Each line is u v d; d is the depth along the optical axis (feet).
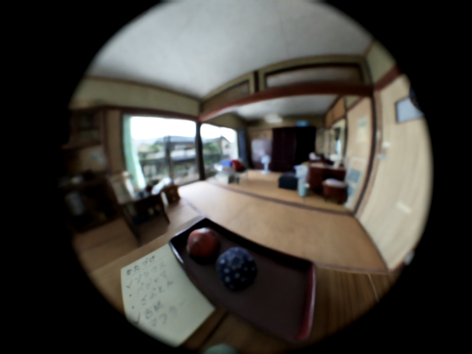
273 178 9.075
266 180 8.511
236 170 7.278
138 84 2.389
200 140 7.559
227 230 0.502
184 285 0.204
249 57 2.692
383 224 0.979
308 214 3.499
